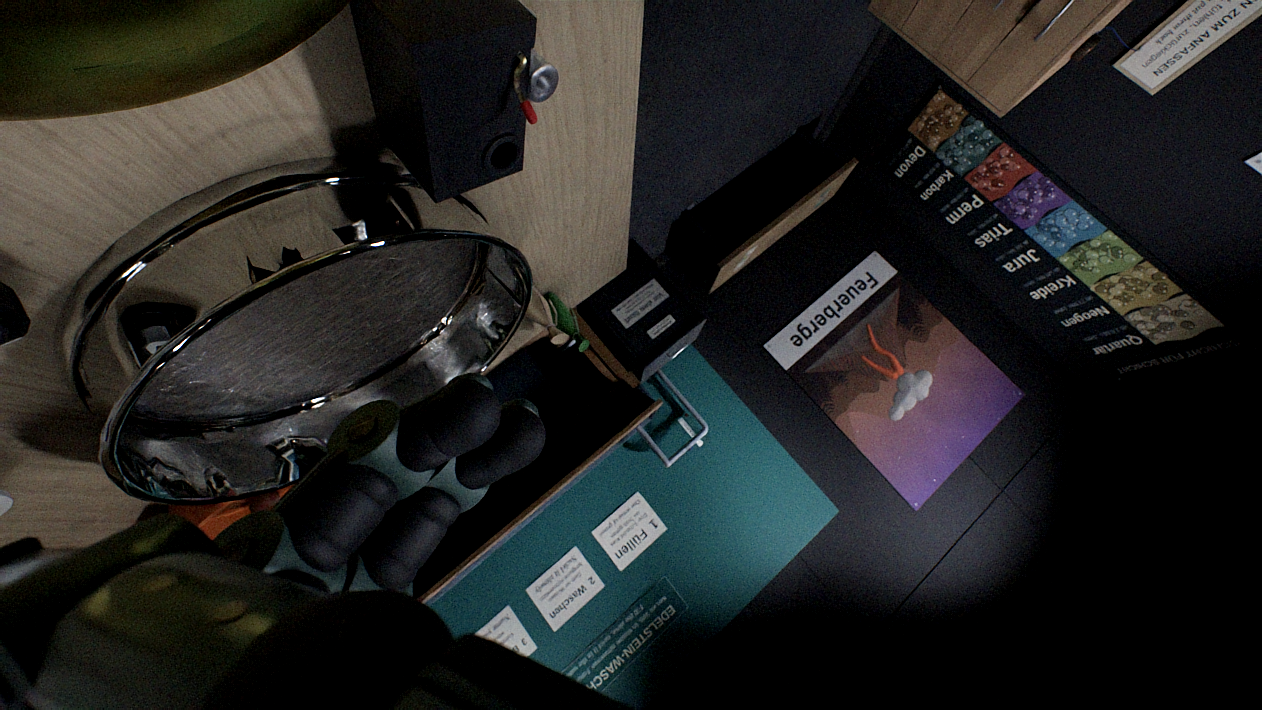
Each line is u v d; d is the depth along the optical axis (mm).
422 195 324
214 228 255
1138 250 2421
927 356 3125
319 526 67
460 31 217
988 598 2710
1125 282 2555
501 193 430
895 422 2983
